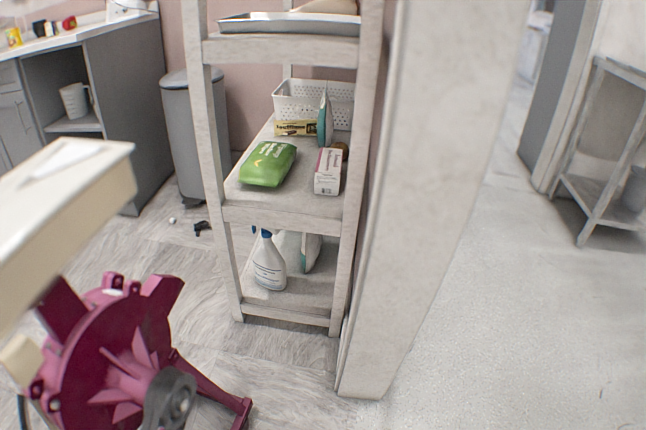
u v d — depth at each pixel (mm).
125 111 1229
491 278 1223
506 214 1567
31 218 225
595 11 1062
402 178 408
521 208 1617
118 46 1076
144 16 1176
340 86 1220
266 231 914
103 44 989
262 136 1051
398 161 394
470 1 262
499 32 275
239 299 983
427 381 896
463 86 321
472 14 270
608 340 939
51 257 247
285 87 1219
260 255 973
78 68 1300
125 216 1458
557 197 1734
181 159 1402
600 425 692
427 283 519
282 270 985
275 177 793
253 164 804
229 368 920
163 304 611
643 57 1094
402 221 450
